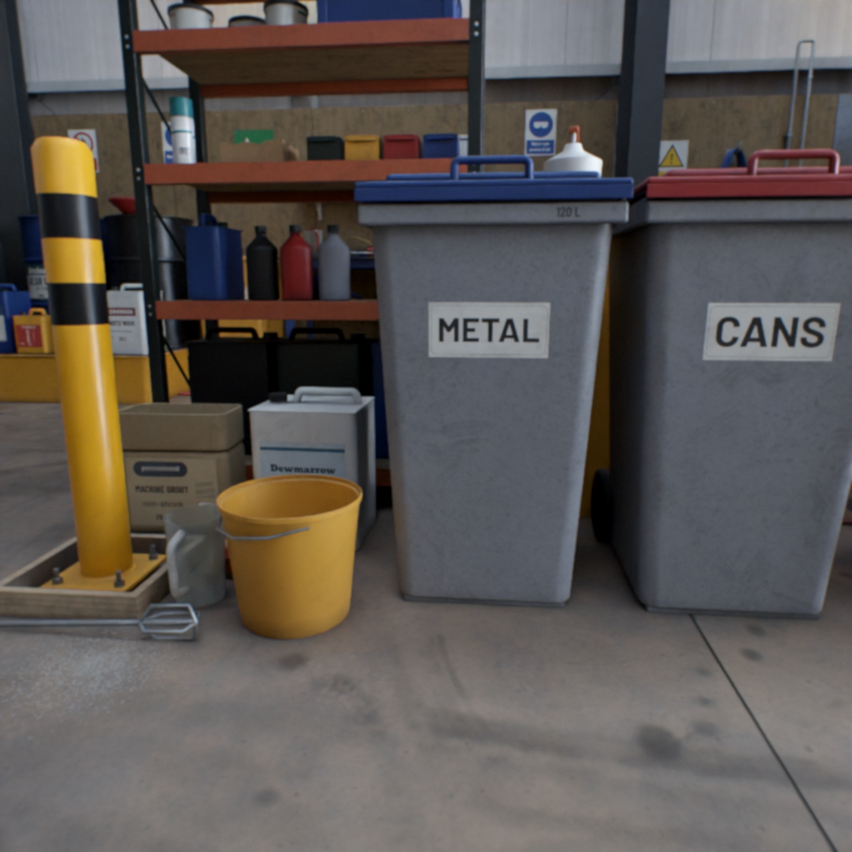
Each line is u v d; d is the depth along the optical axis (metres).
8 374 3.953
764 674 1.175
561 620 1.367
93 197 1.356
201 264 2.052
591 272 1.229
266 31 1.786
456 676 1.169
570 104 4.389
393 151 1.856
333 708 1.079
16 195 4.768
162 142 4.700
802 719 1.052
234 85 2.232
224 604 1.435
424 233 1.240
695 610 1.390
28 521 1.948
